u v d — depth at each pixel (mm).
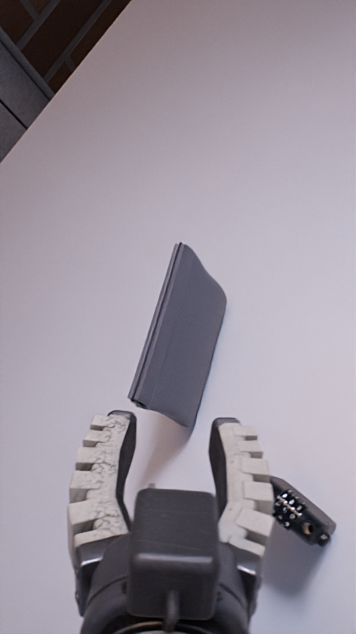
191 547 123
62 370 442
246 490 191
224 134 463
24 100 803
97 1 766
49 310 471
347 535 317
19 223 527
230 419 231
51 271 487
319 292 377
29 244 511
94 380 426
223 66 492
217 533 129
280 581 322
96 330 443
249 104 464
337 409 344
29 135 569
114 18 801
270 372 371
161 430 388
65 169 528
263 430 359
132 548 123
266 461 207
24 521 406
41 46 738
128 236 465
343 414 342
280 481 299
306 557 321
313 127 429
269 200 421
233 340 391
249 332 388
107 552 157
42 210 520
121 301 443
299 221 404
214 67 496
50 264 490
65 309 464
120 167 499
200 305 344
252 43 488
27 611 380
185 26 532
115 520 174
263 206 421
